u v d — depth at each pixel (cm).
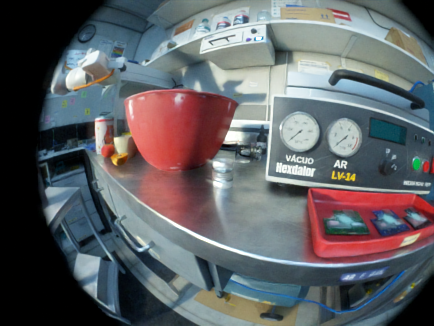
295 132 17.9
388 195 13.7
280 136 19.6
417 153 11.7
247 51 48.1
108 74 17.5
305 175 19.5
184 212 13.4
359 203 15.2
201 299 45.1
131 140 30.0
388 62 33.0
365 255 7.0
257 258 8.8
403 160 13.3
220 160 21.6
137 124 17.7
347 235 9.9
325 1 38.7
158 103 16.5
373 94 16.0
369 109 14.6
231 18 61.1
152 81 59.2
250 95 69.6
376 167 15.5
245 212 15.0
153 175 22.2
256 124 70.6
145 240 17.8
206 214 13.8
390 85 11.1
